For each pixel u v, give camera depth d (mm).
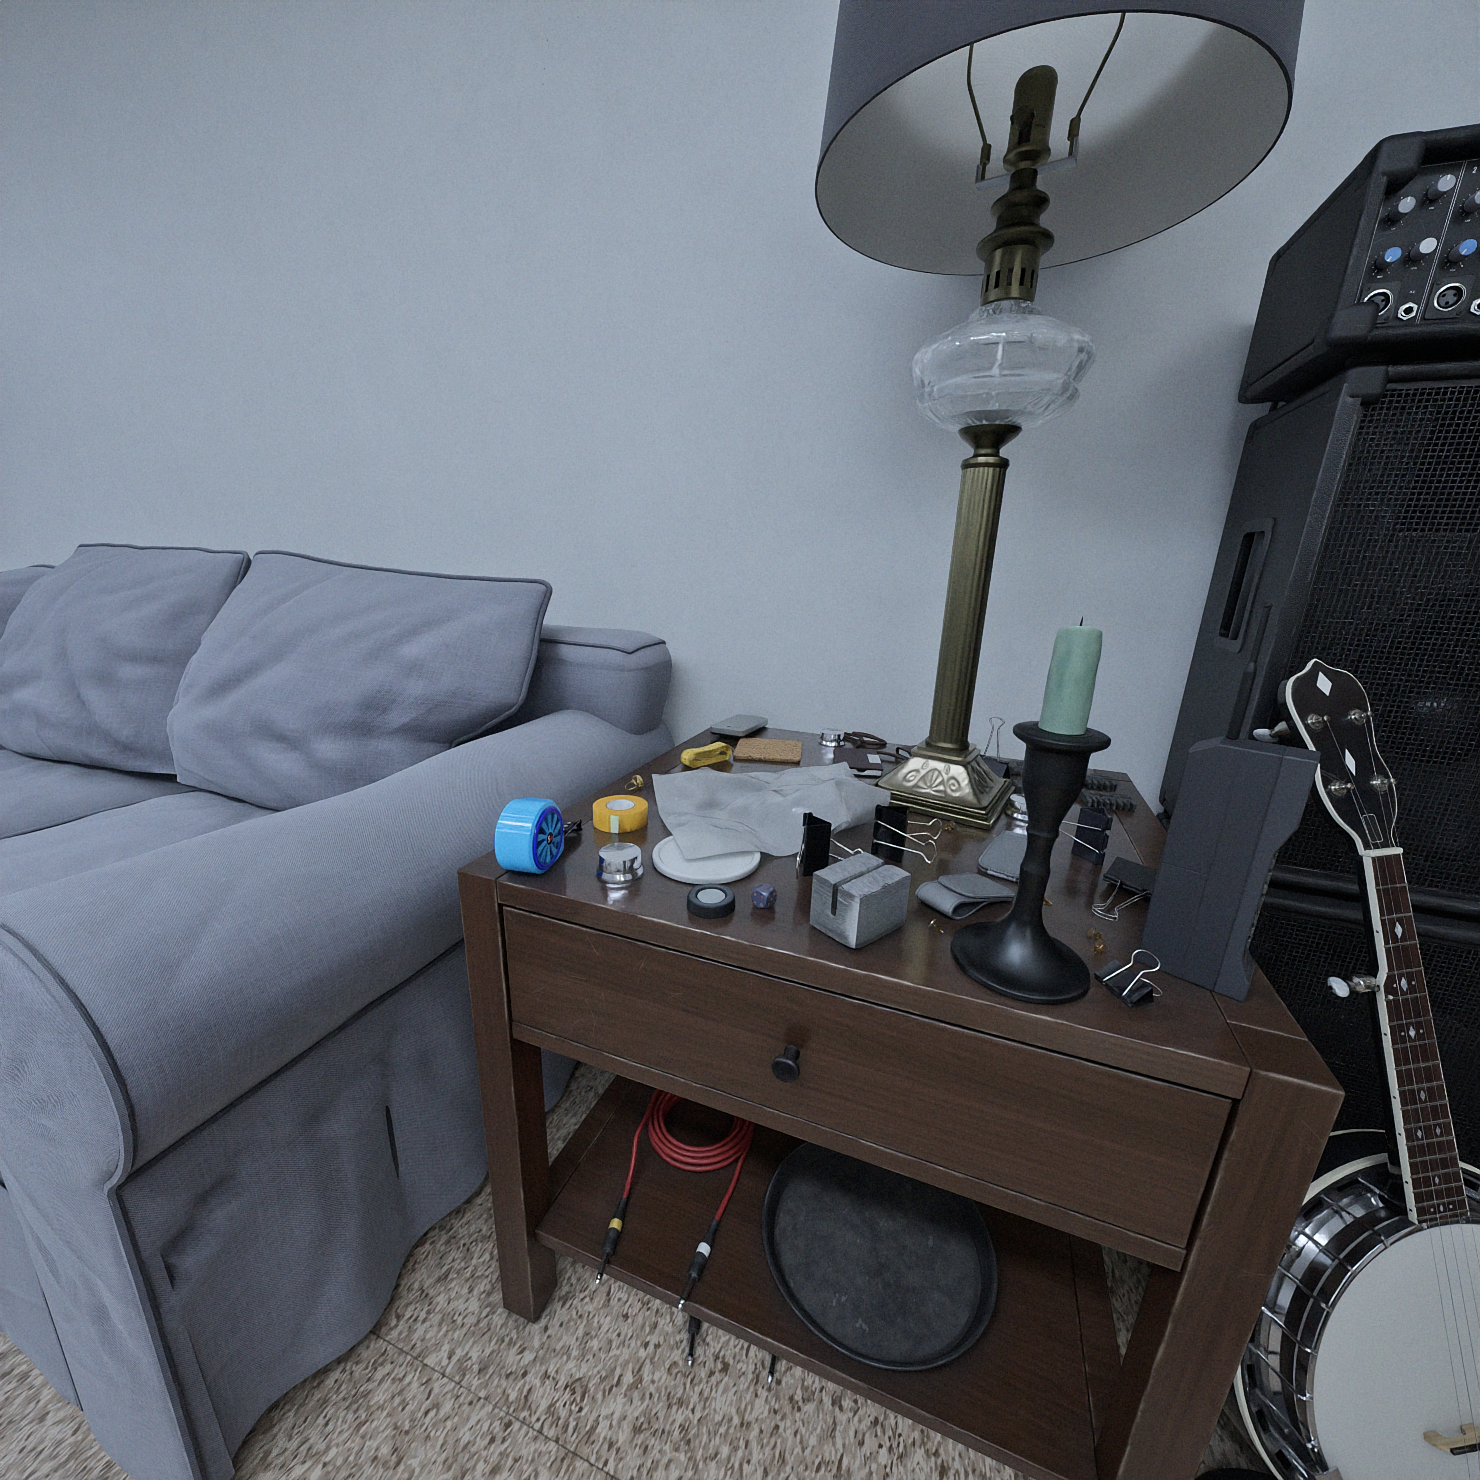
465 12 1027
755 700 1157
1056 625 950
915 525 984
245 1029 492
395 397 1267
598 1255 672
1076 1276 668
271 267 1293
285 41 1153
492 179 1082
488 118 1058
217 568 1176
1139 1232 428
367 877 605
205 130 1265
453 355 1196
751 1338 612
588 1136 810
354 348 1272
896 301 916
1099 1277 668
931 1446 639
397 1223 744
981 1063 437
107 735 1101
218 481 1508
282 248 1272
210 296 1370
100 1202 471
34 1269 585
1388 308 548
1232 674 729
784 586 1083
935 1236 699
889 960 463
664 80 949
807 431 1005
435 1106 774
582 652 1032
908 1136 475
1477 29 665
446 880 676
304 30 1134
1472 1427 543
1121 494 880
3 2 1365
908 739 1075
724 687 1173
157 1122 451
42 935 429
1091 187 732
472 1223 836
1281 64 461
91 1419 591
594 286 1067
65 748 1102
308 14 1124
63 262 1504
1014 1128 441
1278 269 679
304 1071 606
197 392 1458
